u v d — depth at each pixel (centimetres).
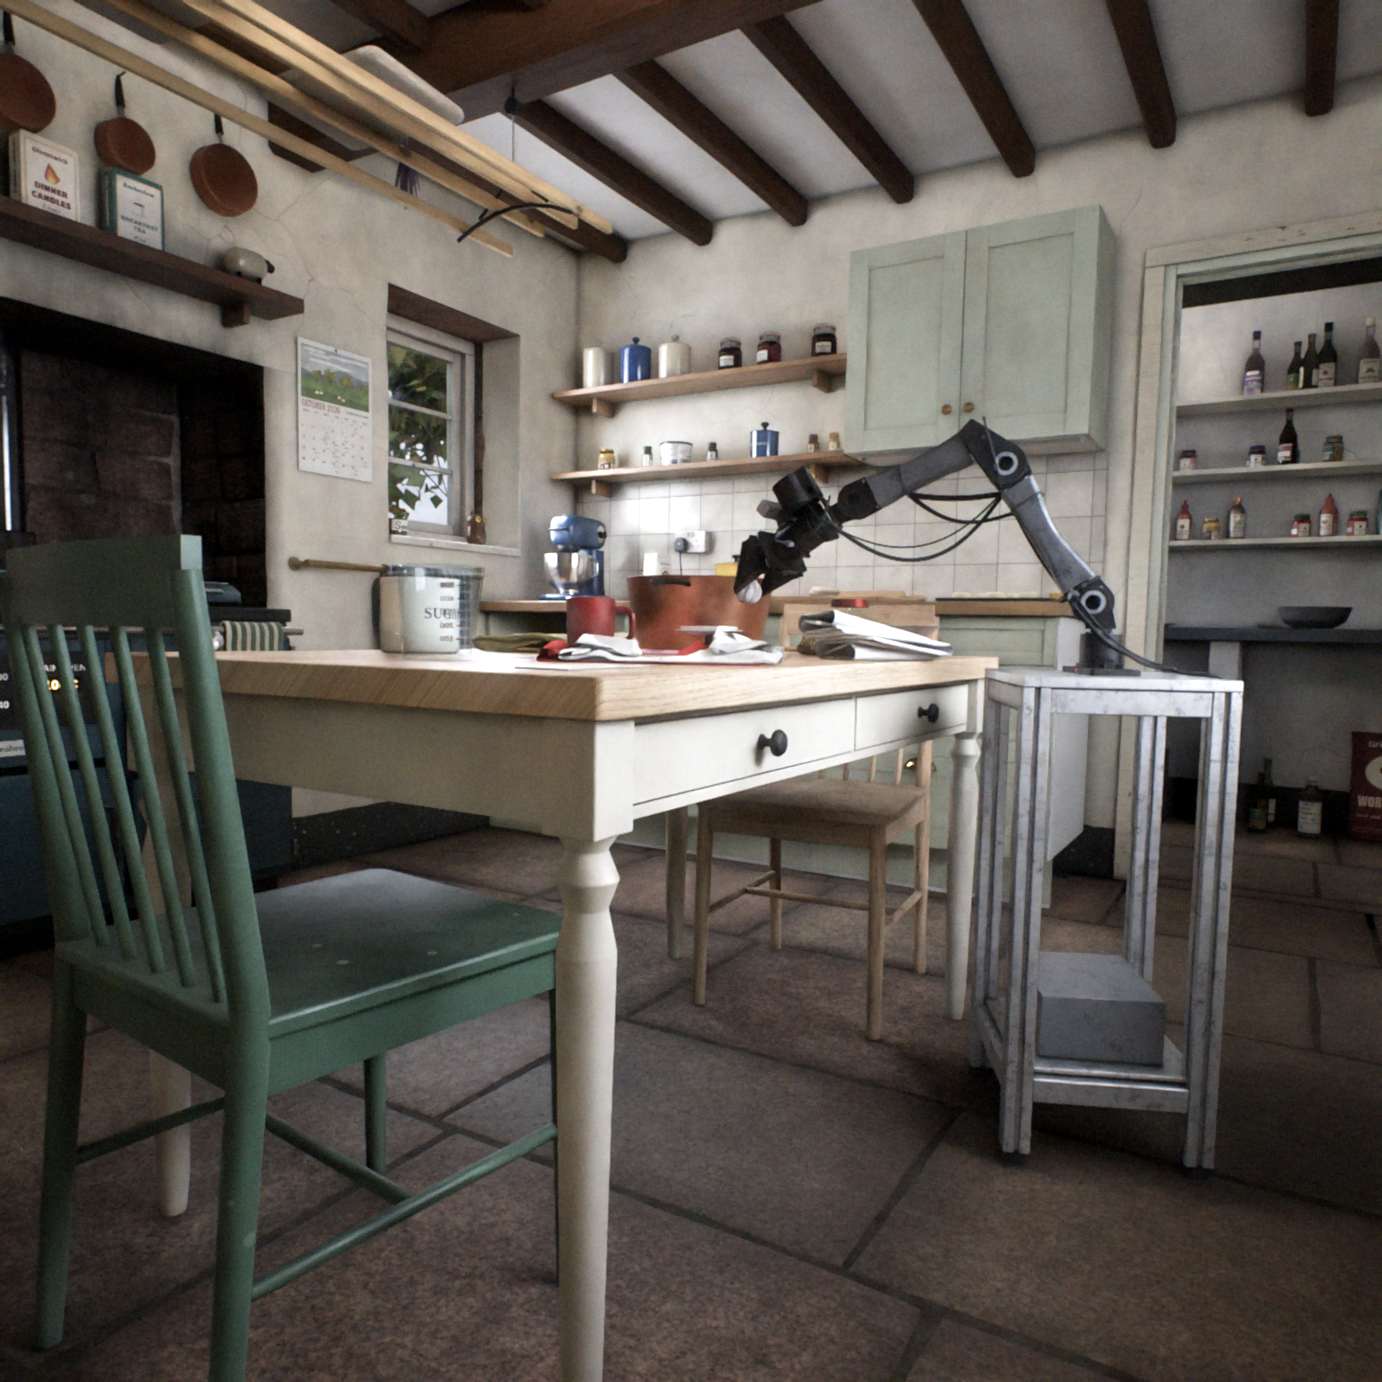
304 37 191.4
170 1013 94.7
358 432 341.0
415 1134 159.7
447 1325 116.0
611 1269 126.7
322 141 298.9
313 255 322.6
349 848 348.1
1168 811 466.6
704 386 398.6
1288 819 441.8
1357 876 348.2
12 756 233.5
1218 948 147.2
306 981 98.8
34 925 239.7
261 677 113.3
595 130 330.4
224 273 278.4
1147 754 175.7
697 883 215.4
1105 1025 155.8
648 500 425.0
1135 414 326.6
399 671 101.8
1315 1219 140.8
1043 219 308.3
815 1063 188.9
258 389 311.6
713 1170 150.5
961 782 205.9
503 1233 133.9
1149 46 266.3
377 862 341.9
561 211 261.7
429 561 373.0
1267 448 437.8
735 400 402.0
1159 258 318.9
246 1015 87.6
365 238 339.7
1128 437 328.0
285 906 124.8
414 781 107.2
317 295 325.0
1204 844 146.5
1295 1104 175.6
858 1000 221.5
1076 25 269.0
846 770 240.9
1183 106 308.8
